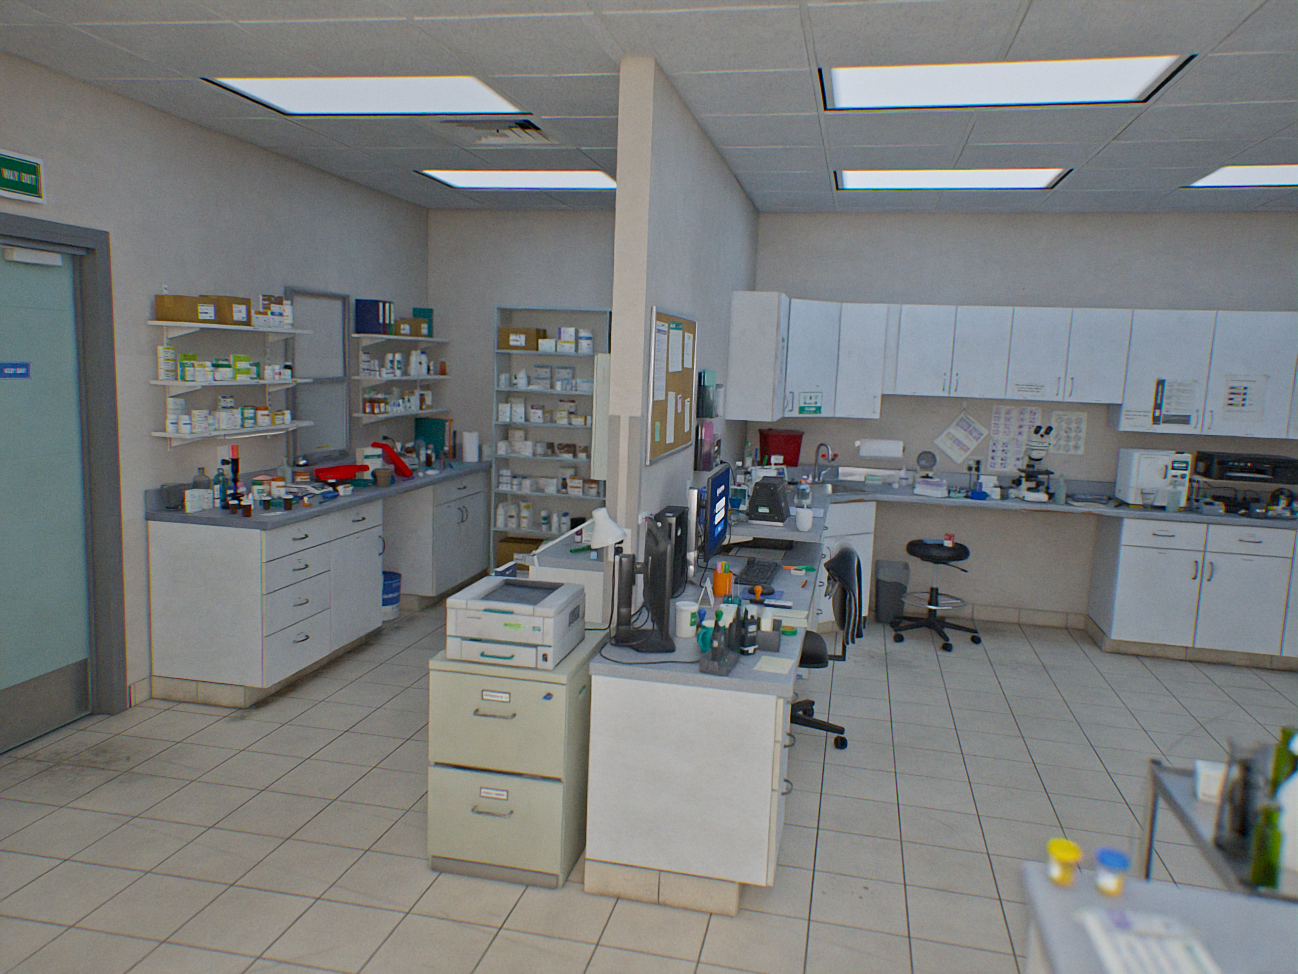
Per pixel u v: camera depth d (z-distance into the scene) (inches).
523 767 120.81
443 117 169.61
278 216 210.47
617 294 135.51
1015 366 239.20
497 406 272.11
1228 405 230.30
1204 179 201.06
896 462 260.68
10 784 146.28
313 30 125.33
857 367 247.28
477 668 120.44
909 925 118.00
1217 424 231.40
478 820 123.10
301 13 119.25
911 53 124.32
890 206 243.38
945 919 119.63
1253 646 225.59
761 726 114.49
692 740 116.57
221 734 166.41
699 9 111.76
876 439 257.38
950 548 232.38
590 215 269.97
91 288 163.03
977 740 176.88
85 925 112.43
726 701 115.02
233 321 186.64
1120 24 112.28
